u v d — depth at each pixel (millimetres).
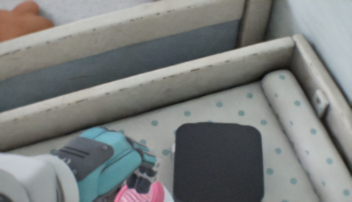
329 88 554
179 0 637
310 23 593
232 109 595
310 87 592
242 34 717
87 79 695
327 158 529
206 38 711
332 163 525
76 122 572
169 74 562
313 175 527
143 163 296
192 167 489
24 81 646
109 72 700
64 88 693
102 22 611
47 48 600
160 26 644
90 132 301
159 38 674
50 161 243
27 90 665
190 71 567
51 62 626
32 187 208
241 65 592
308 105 574
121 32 626
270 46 590
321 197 517
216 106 597
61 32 601
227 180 480
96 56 659
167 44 692
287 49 598
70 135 572
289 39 598
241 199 471
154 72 563
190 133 514
